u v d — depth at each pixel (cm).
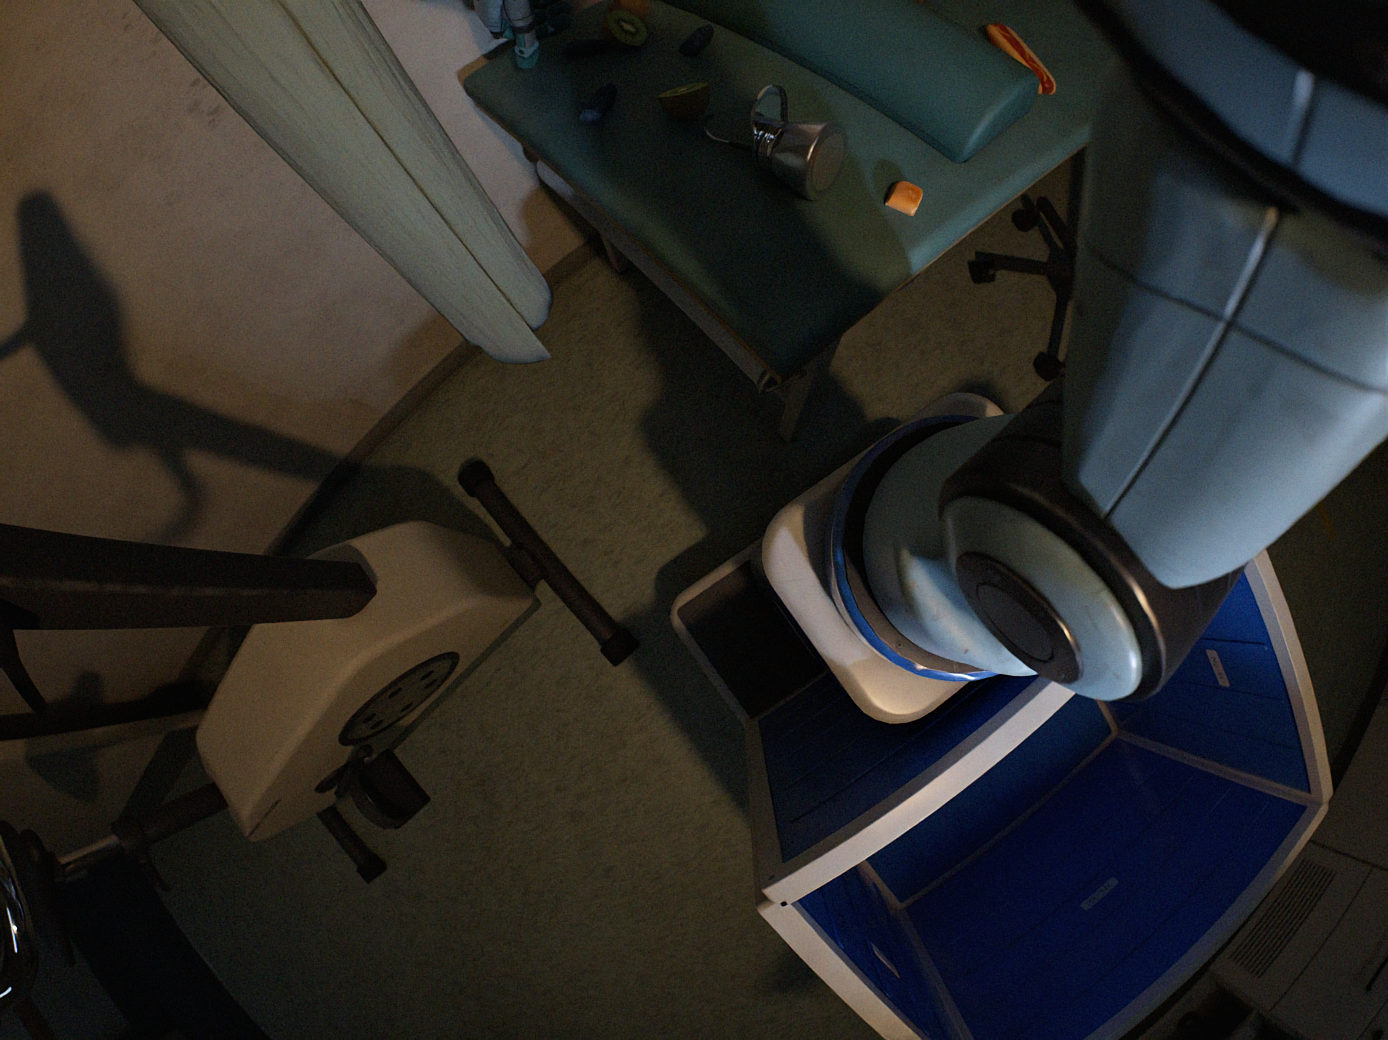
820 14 43.2
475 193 45.1
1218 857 39.4
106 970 79.2
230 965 88.7
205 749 50.4
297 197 51.6
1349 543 99.4
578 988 91.7
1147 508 12.6
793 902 34.0
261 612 36.5
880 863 76.9
